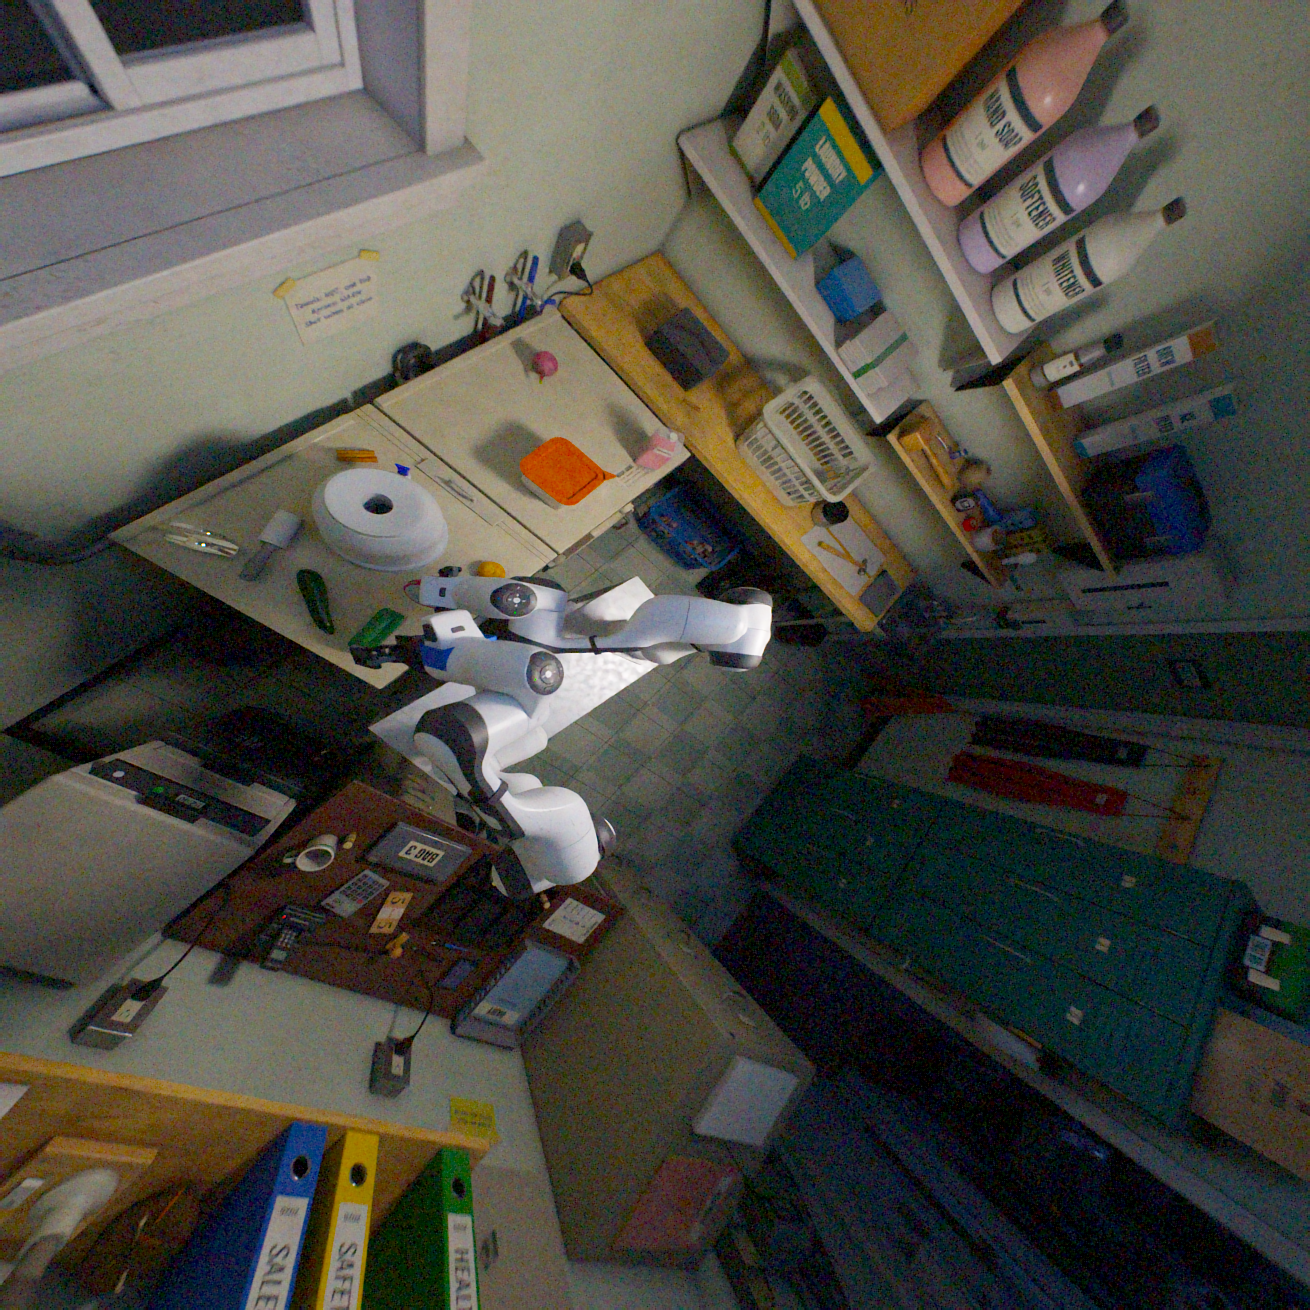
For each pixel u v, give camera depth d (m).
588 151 0.870
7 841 0.796
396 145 0.636
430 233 0.794
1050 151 0.808
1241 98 0.743
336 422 0.993
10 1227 0.537
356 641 0.991
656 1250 1.010
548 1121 1.170
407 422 1.065
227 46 0.504
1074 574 1.537
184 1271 0.580
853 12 0.747
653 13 0.705
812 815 2.514
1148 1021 1.249
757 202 1.079
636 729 2.447
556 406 1.224
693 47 0.816
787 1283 1.174
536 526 1.205
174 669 1.616
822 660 3.071
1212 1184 1.201
